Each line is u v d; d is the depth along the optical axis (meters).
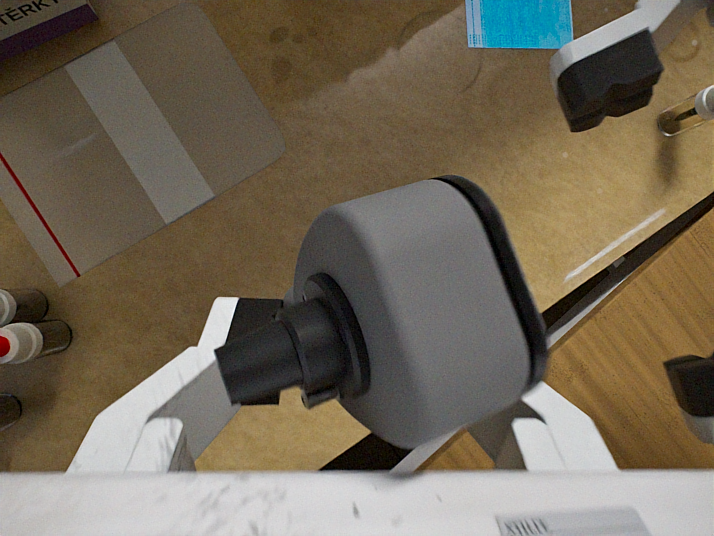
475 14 0.376
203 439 0.085
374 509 0.052
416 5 0.371
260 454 0.342
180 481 0.054
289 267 0.350
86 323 0.330
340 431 0.351
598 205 0.385
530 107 0.380
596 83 0.094
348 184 0.358
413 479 0.056
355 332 0.054
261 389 0.055
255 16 0.354
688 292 0.435
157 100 0.342
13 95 0.329
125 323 0.334
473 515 0.051
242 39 0.352
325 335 0.056
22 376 0.324
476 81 0.375
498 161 0.375
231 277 0.344
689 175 0.397
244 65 0.351
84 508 0.050
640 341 0.427
